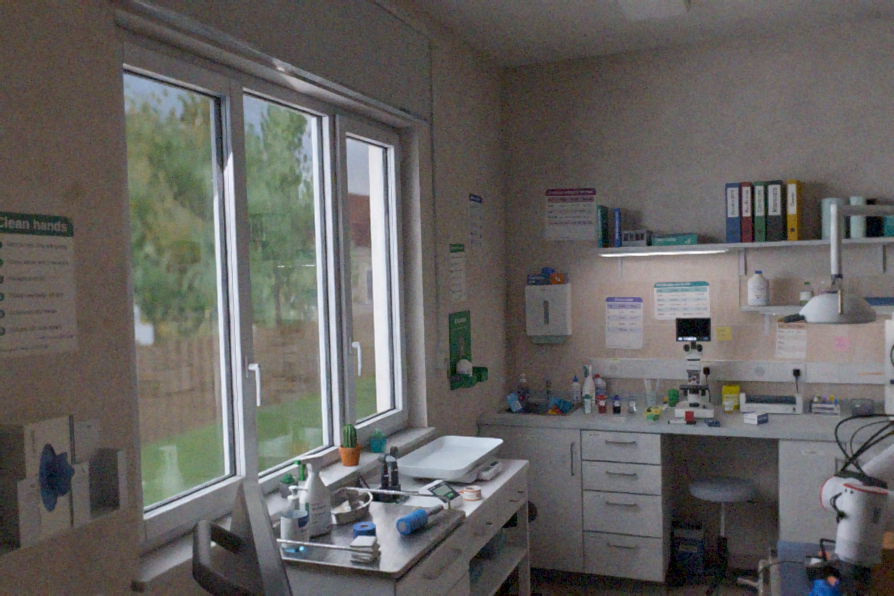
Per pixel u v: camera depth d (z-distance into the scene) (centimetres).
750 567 431.5
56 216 169.5
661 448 391.0
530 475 414.2
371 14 299.6
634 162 444.7
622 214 448.6
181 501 218.4
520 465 332.3
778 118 415.9
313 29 259.9
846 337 408.0
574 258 460.2
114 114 185.4
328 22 269.1
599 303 455.3
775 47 414.7
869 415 185.0
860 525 150.7
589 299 457.3
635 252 424.0
